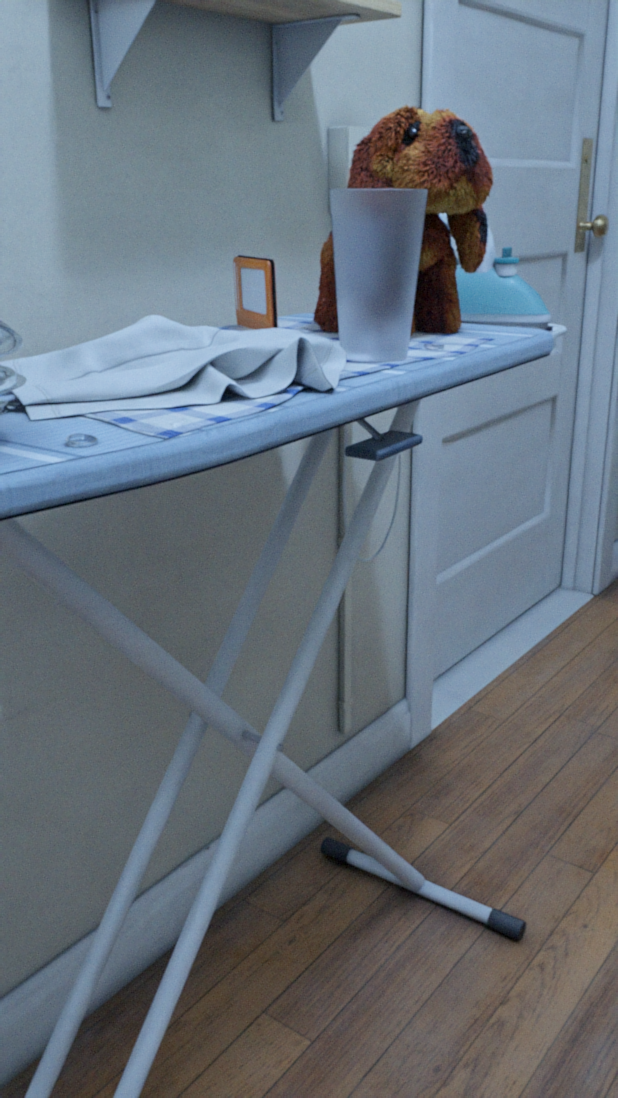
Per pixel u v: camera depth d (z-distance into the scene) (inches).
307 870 62.06
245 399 29.08
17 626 43.24
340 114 54.38
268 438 27.17
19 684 43.97
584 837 64.95
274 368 30.93
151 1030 36.50
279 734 39.52
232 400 29.00
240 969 54.18
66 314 42.04
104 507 45.99
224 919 57.93
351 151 53.51
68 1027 38.19
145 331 31.29
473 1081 47.21
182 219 46.38
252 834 60.29
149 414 27.20
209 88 46.12
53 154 39.95
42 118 39.21
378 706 71.34
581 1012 51.11
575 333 95.28
